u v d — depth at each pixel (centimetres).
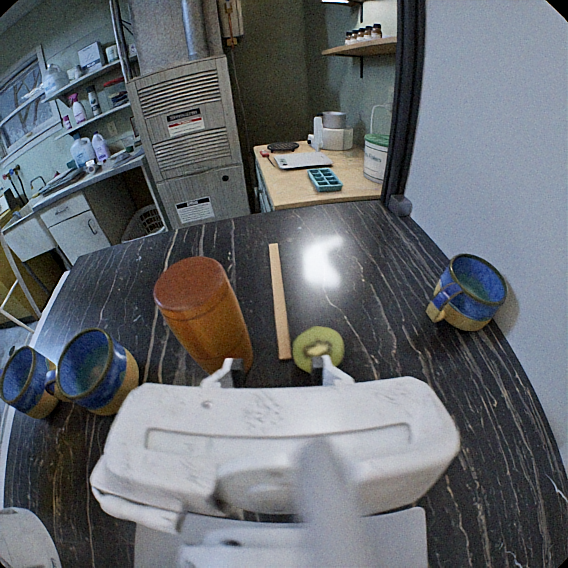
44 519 12.0
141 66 75.4
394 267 38.7
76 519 13.8
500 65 14.2
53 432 21.3
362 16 52.3
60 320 35.7
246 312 34.6
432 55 24.3
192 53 71.6
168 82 73.3
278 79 131.0
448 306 27.6
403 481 7.7
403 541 13.3
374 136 62.7
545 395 18.4
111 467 8.0
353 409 12.3
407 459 7.9
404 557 12.0
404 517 15.1
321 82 113.7
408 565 11.2
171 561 12.7
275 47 112.3
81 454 20.1
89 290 40.7
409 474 7.5
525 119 15.2
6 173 109.1
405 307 33.0
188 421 11.6
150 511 7.1
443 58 22.6
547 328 19.1
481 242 30.3
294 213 51.9
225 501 9.4
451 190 34.3
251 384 27.3
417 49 25.4
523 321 23.4
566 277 15.7
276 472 8.5
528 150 16.9
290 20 97.3
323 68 103.9
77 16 52.0
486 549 9.6
